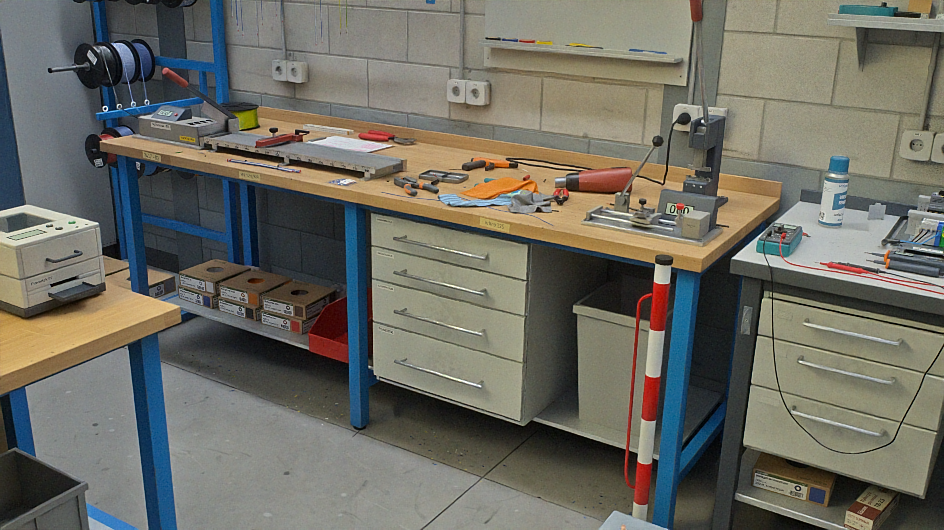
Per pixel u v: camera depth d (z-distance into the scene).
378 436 3.266
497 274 2.815
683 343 2.517
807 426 2.423
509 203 2.820
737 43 2.929
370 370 3.332
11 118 4.296
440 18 3.493
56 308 2.097
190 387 3.591
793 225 2.518
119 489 2.921
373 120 3.797
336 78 3.842
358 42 3.731
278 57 3.983
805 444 2.439
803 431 2.432
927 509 2.554
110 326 2.007
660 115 3.130
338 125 3.864
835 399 2.363
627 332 2.788
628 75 3.134
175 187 4.570
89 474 2.999
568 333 3.095
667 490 2.672
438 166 3.279
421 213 2.818
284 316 3.600
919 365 2.228
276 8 3.914
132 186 3.645
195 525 2.751
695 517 2.840
